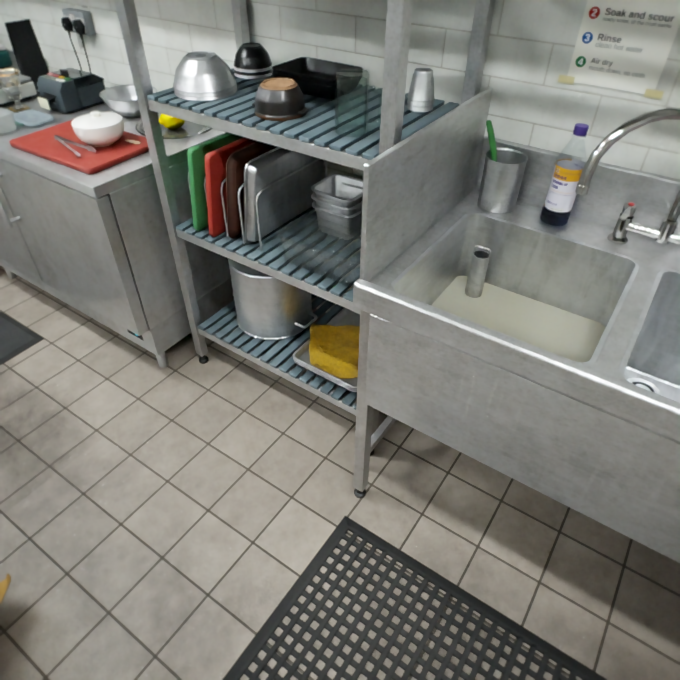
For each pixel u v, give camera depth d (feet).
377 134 4.425
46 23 8.080
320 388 6.319
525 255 4.984
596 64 4.301
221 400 7.080
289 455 6.409
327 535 5.628
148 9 6.751
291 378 6.495
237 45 6.045
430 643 4.836
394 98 3.703
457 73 4.982
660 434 3.192
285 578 5.280
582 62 4.349
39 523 5.716
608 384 3.216
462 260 5.369
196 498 5.957
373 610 5.028
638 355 4.877
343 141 4.302
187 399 7.090
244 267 6.441
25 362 7.616
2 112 7.139
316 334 6.738
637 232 4.523
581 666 4.689
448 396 4.092
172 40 6.802
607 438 3.445
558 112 4.666
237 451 6.450
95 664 4.693
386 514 5.819
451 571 5.342
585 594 5.176
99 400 7.069
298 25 5.660
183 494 5.995
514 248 5.010
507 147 5.010
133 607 5.062
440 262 4.866
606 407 3.305
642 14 3.964
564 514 5.830
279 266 5.521
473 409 4.012
